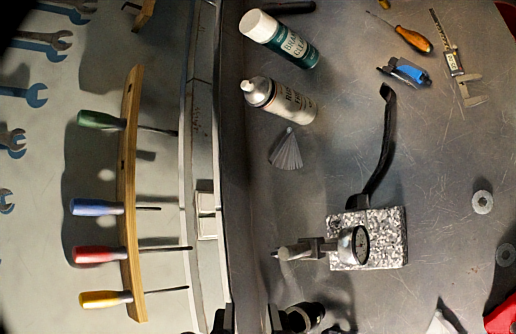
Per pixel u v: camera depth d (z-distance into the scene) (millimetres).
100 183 457
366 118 565
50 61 362
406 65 484
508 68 375
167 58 610
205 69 690
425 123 489
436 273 461
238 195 720
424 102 490
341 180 595
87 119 401
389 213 489
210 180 663
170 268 555
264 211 718
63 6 362
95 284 413
